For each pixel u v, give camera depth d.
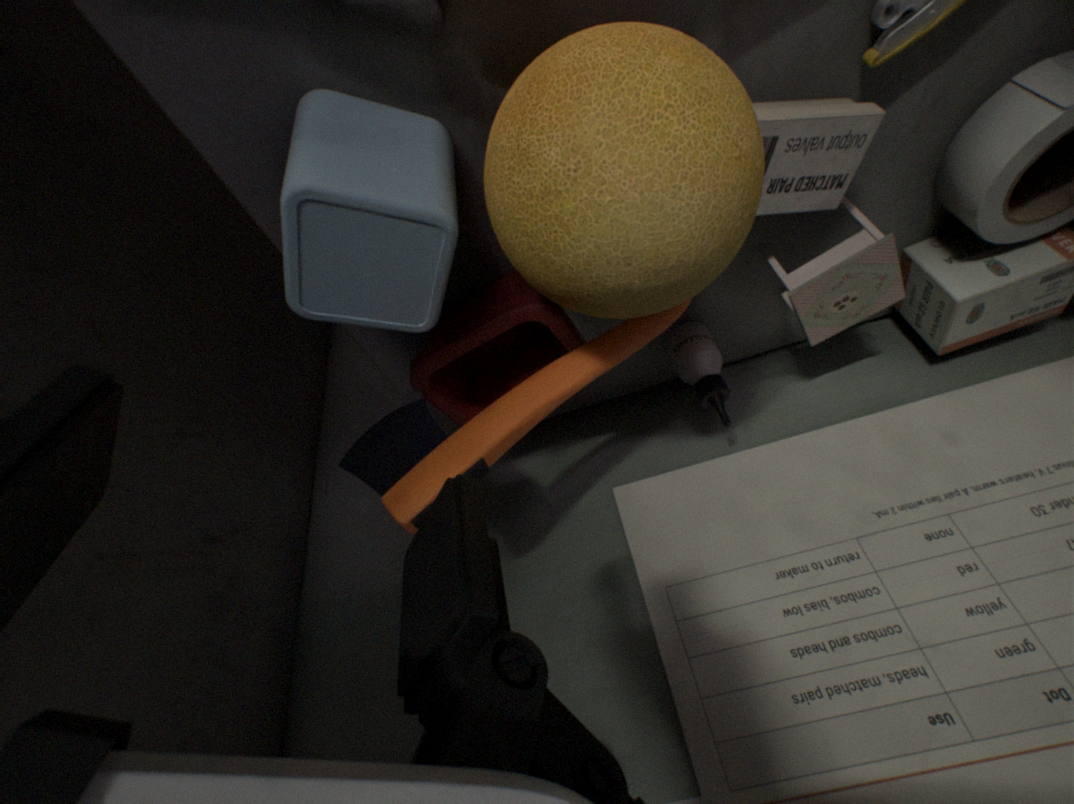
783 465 0.470
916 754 0.337
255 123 0.297
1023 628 0.358
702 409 0.529
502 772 0.060
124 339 0.423
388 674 0.465
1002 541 0.390
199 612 0.413
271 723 0.449
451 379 0.429
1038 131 0.329
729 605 0.417
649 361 0.519
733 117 0.227
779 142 0.322
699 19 0.292
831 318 0.415
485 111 0.312
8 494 0.067
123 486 0.383
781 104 0.332
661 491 0.488
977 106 0.362
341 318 0.292
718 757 0.364
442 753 0.072
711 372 0.455
